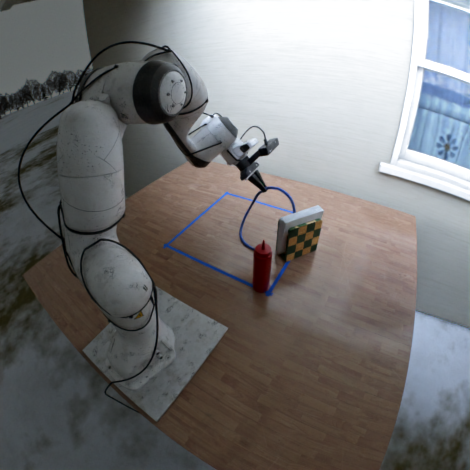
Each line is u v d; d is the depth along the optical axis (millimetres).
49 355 1345
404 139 1014
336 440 430
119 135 334
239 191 1296
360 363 575
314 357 608
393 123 967
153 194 1327
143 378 563
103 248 401
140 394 536
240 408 517
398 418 966
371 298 736
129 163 2229
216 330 684
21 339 1412
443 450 718
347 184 1290
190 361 612
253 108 1309
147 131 1848
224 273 865
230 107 1376
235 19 1015
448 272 1196
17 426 898
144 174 2205
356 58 878
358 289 770
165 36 1250
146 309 516
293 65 1049
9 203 3205
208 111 1467
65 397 1133
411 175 1019
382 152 1080
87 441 944
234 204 1201
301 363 598
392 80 851
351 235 984
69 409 1078
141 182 2307
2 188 3807
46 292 807
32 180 3834
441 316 1382
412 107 902
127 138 2026
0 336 1401
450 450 698
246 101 1302
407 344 592
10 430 858
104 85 313
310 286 798
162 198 1286
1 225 2693
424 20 597
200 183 1390
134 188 2436
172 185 1393
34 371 1233
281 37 982
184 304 759
